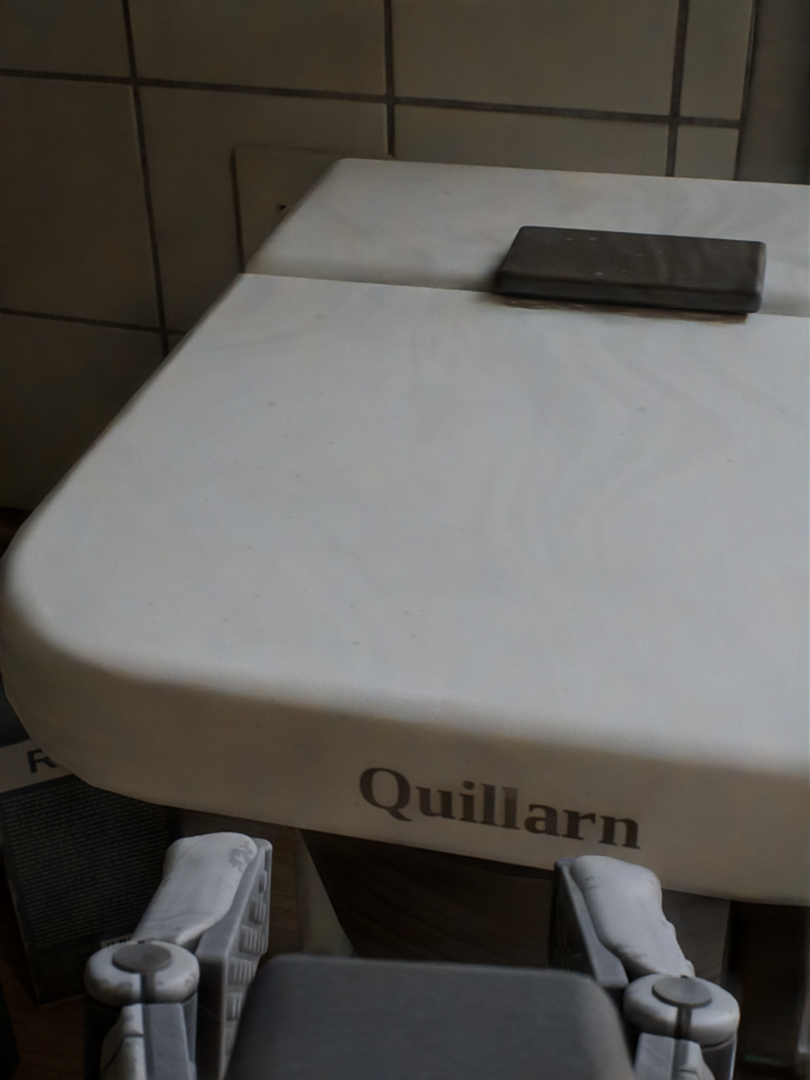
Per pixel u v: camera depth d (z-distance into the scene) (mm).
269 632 234
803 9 513
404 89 568
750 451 278
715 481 269
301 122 589
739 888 216
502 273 336
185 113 604
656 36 528
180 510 266
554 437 284
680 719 213
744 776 207
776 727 211
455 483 271
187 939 162
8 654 242
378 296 343
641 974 160
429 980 88
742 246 344
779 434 283
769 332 321
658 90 537
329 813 229
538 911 248
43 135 631
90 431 709
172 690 226
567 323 328
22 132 634
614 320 329
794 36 519
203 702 225
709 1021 148
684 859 215
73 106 619
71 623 237
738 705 215
